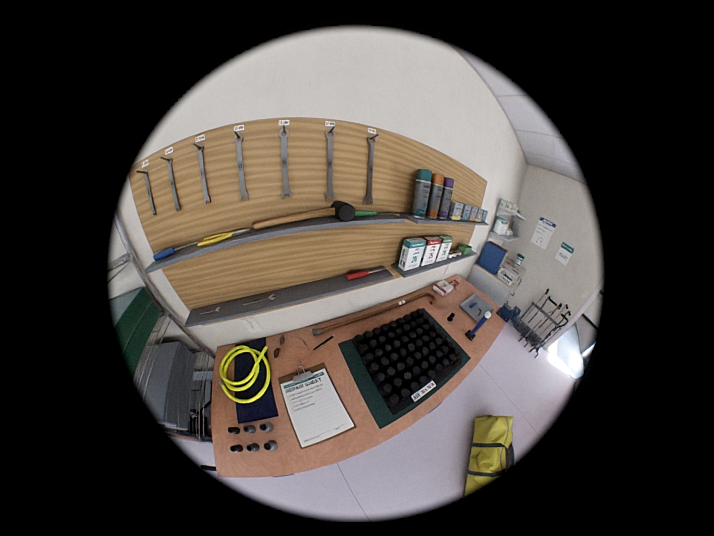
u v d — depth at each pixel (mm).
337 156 370
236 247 385
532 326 1344
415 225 665
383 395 476
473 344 649
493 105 360
